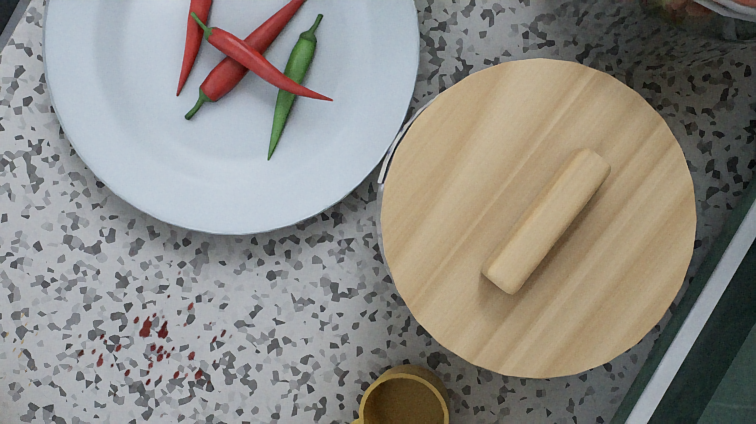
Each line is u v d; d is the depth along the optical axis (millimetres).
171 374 504
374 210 505
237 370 505
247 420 506
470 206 401
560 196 383
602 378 512
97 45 485
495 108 401
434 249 402
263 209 487
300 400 507
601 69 507
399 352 508
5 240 499
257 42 488
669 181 404
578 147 402
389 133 487
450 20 503
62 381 502
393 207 400
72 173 499
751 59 510
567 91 401
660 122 403
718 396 413
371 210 505
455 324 403
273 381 506
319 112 497
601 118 402
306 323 506
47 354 501
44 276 500
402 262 401
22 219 499
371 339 507
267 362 506
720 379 416
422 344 508
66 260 500
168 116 495
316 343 506
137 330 503
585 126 402
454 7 503
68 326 501
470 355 403
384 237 401
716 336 441
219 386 505
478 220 402
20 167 498
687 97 509
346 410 508
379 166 504
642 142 403
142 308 502
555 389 512
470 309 403
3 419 501
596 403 513
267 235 503
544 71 401
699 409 419
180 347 504
